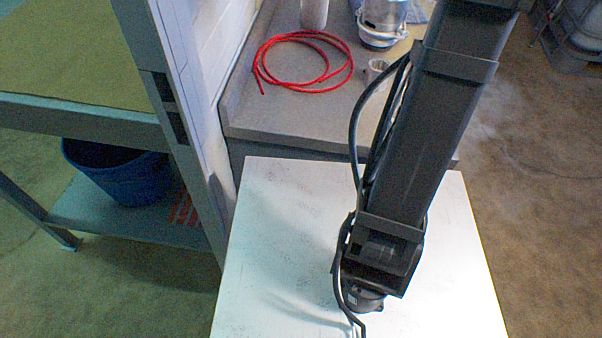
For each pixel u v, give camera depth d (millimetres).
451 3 226
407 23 863
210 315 1236
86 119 643
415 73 254
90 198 1240
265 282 423
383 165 293
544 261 1422
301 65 742
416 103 260
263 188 507
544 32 2505
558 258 1433
